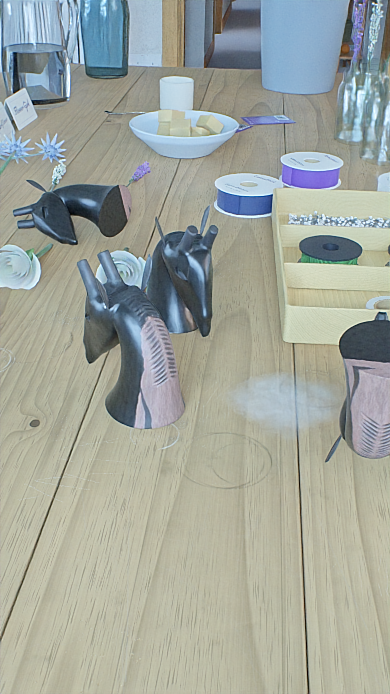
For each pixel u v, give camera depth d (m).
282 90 1.463
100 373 0.579
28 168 1.016
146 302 0.501
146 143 1.061
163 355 0.498
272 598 0.390
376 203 0.859
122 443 0.500
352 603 0.389
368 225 0.830
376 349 0.410
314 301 0.681
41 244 0.790
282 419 0.528
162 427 0.517
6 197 0.914
